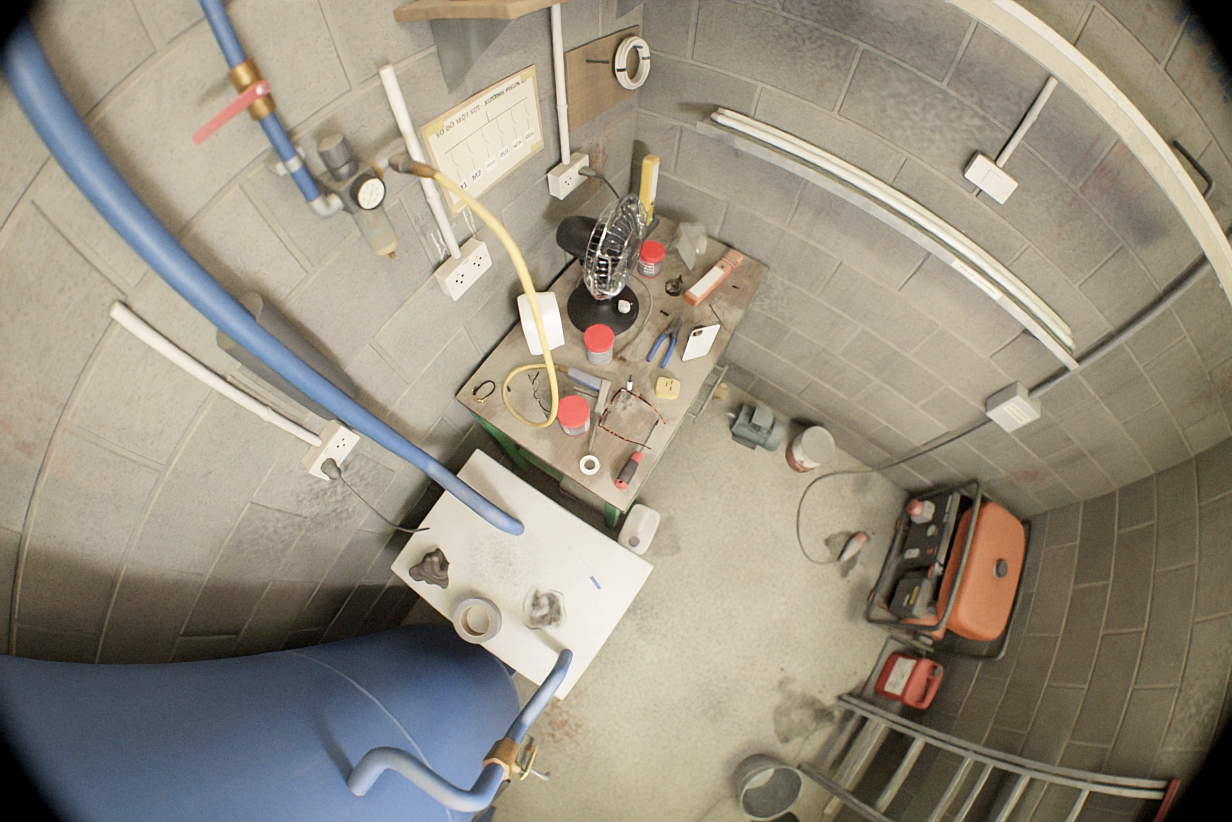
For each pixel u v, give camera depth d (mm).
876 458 1722
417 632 988
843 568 1618
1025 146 462
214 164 275
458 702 729
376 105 427
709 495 1775
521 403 1033
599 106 864
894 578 1581
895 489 1771
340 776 302
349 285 580
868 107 663
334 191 403
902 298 1019
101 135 121
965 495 1349
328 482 747
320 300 540
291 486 648
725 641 1503
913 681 1152
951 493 1377
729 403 1963
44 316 130
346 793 284
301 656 531
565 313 1149
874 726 1079
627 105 987
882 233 905
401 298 710
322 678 481
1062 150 393
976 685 968
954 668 1156
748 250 1264
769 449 1786
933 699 1141
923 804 728
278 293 460
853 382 1445
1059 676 600
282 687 385
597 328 1014
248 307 379
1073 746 343
